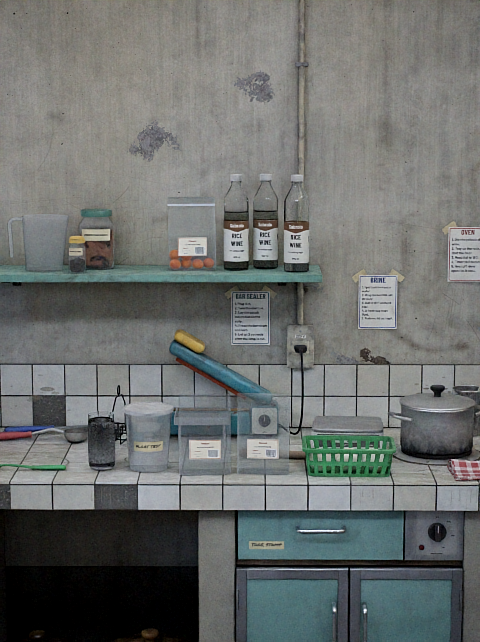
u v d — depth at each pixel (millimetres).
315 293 4063
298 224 3866
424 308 4065
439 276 4051
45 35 3966
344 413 4099
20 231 4048
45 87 3987
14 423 4117
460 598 3611
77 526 4175
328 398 4093
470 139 3993
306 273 3870
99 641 4226
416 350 4084
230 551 3614
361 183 4015
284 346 4087
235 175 3901
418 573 3609
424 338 4078
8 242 4053
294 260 3881
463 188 4013
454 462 3646
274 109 3987
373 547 3607
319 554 3611
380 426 3896
